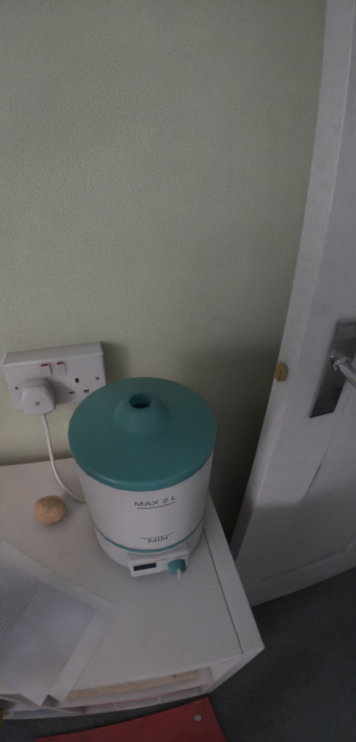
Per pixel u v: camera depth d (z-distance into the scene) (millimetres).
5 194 390
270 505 600
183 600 440
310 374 426
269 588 946
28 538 506
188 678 593
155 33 318
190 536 455
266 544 710
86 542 508
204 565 483
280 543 730
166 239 471
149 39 321
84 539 512
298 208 482
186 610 428
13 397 522
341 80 242
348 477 659
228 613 424
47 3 274
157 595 446
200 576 469
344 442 545
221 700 800
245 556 720
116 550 449
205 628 408
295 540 784
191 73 353
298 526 734
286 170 446
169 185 430
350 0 197
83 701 550
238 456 785
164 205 444
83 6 284
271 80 371
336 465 612
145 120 377
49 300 484
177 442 373
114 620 414
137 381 458
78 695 553
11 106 333
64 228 432
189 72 352
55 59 314
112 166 401
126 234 456
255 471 567
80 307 501
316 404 455
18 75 315
